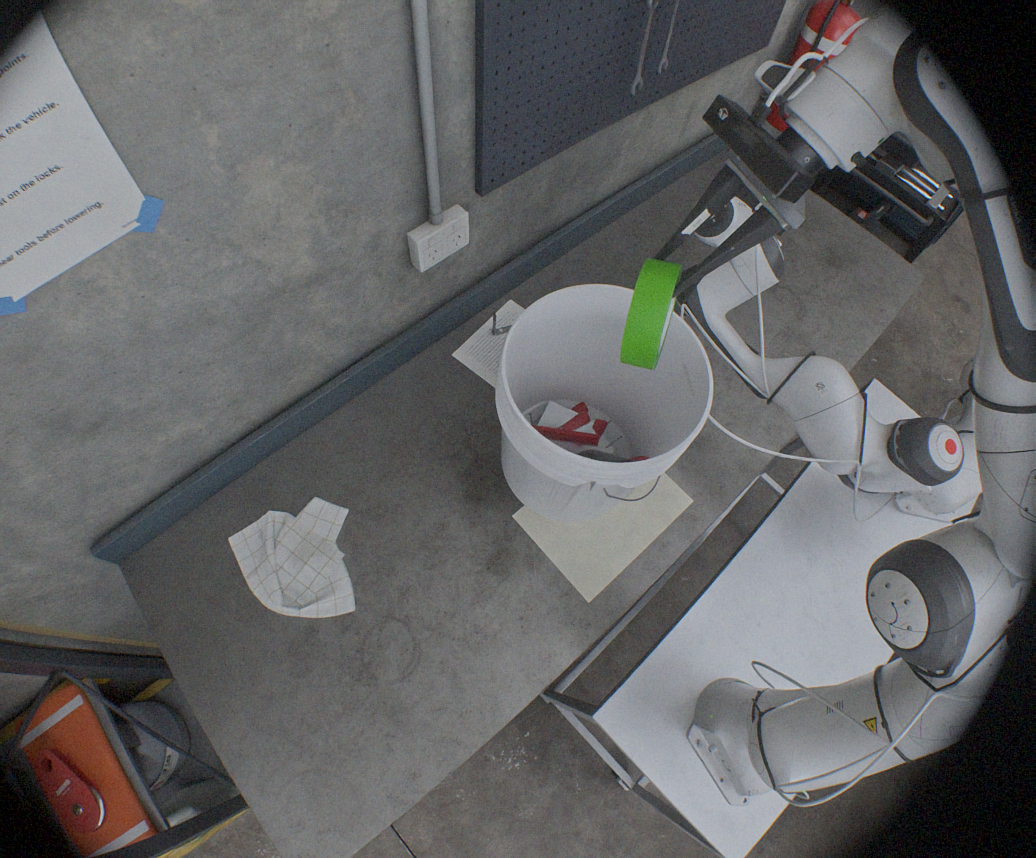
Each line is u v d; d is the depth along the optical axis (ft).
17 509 2.361
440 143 2.596
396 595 3.036
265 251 2.366
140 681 4.904
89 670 3.668
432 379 3.694
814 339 3.820
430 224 2.950
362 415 3.572
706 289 2.703
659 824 4.755
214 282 2.295
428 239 2.923
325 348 3.187
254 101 1.817
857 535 3.356
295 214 2.329
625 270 4.127
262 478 3.373
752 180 1.505
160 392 2.532
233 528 3.224
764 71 1.444
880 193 4.851
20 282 1.669
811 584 3.221
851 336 3.833
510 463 2.952
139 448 2.699
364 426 3.534
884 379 7.033
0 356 1.800
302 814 2.517
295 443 3.483
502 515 3.244
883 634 1.305
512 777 5.003
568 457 2.179
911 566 1.217
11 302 1.692
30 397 2.018
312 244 2.527
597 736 5.161
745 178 1.573
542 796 4.916
